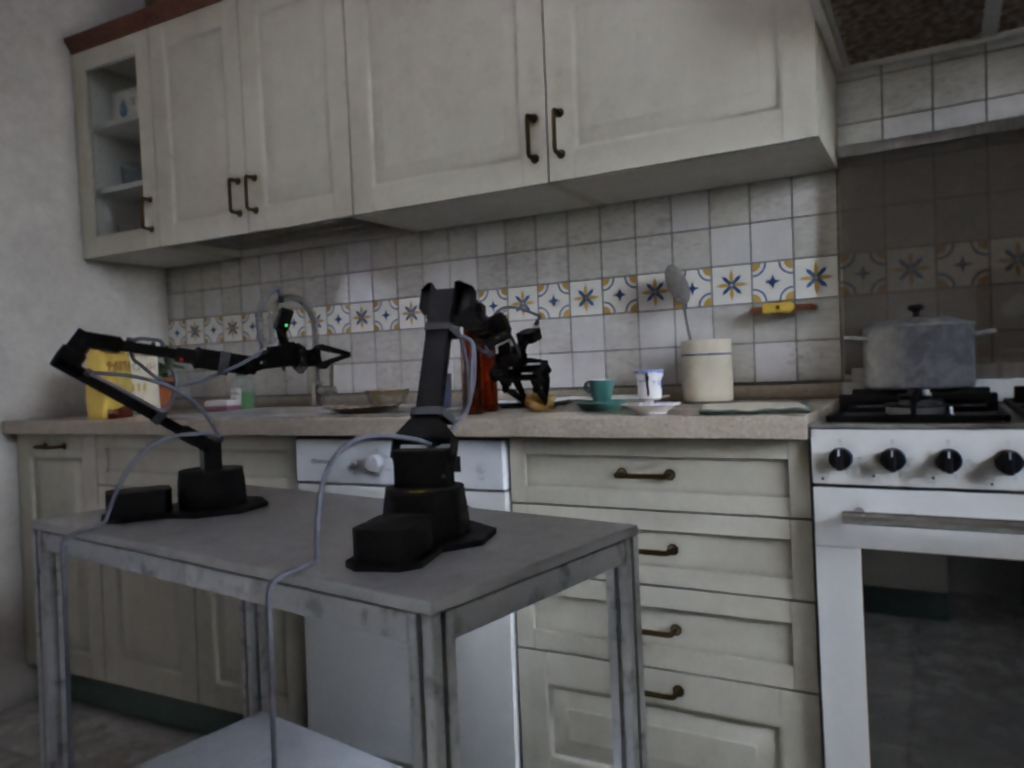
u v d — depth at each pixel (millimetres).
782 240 1910
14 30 2552
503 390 1778
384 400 2226
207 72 2393
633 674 1231
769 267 1926
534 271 2239
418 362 2447
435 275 2405
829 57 1749
